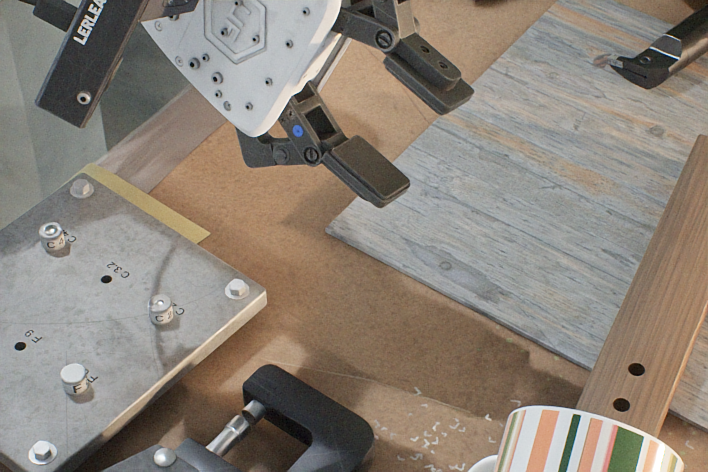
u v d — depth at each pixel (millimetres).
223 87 775
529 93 979
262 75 759
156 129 960
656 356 808
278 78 755
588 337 841
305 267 881
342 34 746
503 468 689
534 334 843
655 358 808
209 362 833
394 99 980
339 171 771
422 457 790
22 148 1359
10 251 858
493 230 897
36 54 1308
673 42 979
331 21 733
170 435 799
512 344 842
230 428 779
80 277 845
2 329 819
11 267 850
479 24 1032
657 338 816
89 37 709
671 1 1049
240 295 835
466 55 1010
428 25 1031
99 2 697
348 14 740
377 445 795
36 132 1349
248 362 833
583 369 831
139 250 859
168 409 811
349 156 775
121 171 934
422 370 829
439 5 1046
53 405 785
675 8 1044
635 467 669
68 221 874
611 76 991
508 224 900
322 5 729
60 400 787
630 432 672
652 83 976
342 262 884
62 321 823
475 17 1037
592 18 1031
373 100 980
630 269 876
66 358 806
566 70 995
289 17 740
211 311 828
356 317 855
